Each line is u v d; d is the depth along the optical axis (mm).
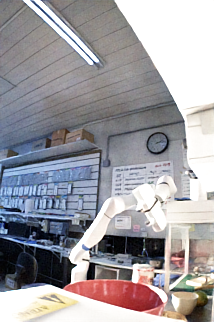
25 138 3889
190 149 362
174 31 212
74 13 1392
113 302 598
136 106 2644
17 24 1475
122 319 188
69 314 192
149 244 2152
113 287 625
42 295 239
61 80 2212
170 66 270
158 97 2412
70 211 2882
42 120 3156
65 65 1979
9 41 1650
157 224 798
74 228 2784
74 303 224
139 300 576
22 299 215
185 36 217
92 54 1751
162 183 942
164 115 2500
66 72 2081
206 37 213
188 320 595
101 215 1120
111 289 622
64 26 1450
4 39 1622
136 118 2722
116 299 603
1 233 3432
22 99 2594
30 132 3619
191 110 372
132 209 2386
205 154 344
